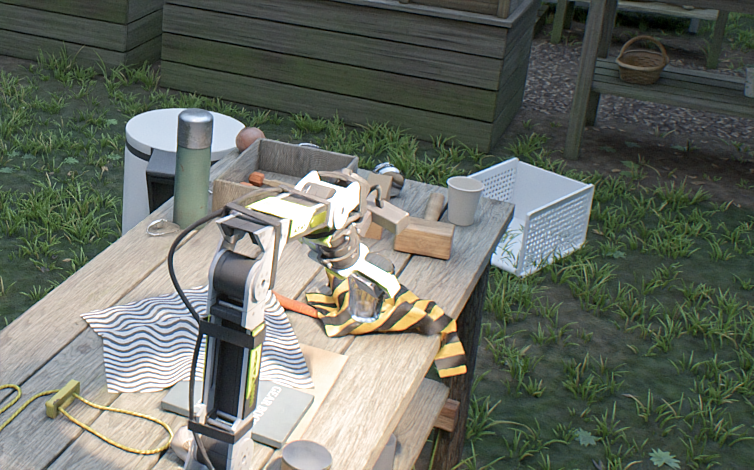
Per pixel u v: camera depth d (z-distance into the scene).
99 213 4.316
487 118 4.937
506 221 2.618
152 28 5.990
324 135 5.149
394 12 5.009
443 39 4.935
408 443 2.602
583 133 5.259
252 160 2.774
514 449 3.004
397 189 2.696
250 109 5.449
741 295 3.841
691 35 6.883
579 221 4.104
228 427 1.545
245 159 2.722
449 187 2.571
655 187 4.689
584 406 3.210
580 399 3.242
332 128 5.169
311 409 1.889
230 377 1.561
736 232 4.271
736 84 4.926
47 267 3.901
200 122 2.430
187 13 5.522
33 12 5.973
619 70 4.938
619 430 3.081
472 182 2.598
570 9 6.889
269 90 5.419
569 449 3.024
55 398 1.859
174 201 2.524
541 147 5.078
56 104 5.380
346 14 5.122
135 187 3.204
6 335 2.090
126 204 3.272
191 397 1.540
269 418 1.838
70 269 3.892
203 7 5.470
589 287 3.865
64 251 4.014
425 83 5.030
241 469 1.555
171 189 3.107
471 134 4.991
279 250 1.496
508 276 3.923
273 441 1.789
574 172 4.816
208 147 2.465
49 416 1.853
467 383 2.805
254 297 1.466
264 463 1.771
